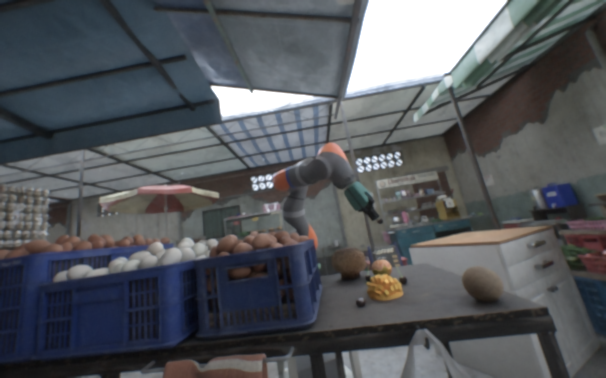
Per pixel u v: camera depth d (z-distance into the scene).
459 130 5.404
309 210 5.952
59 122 3.076
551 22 2.466
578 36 2.925
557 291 1.468
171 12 2.083
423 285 0.727
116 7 1.977
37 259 0.663
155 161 4.904
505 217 4.524
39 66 2.311
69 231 6.380
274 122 4.028
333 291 0.828
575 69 3.013
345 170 0.986
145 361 0.559
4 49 2.125
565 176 3.348
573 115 3.124
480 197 5.103
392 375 1.553
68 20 2.000
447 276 0.786
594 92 2.866
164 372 0.495
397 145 6.118
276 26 2.016
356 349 0.493
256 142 4.738
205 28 2.171
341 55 2.215
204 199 4.995
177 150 4.616
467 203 5.564
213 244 0.896
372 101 3.894
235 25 2.082
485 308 0.491
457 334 0.470
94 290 0.593
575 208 3.108
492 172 4.655
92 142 3.231
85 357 0.583
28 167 4.349
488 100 4.454
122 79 2.633
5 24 1.992
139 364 0.560
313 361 0.505
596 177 2.989
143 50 2.293
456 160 5.699
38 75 2.434
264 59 2.426
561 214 3.489
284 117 3.950
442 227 4.128
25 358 0.603
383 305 0.606
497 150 4.445
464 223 4.112
